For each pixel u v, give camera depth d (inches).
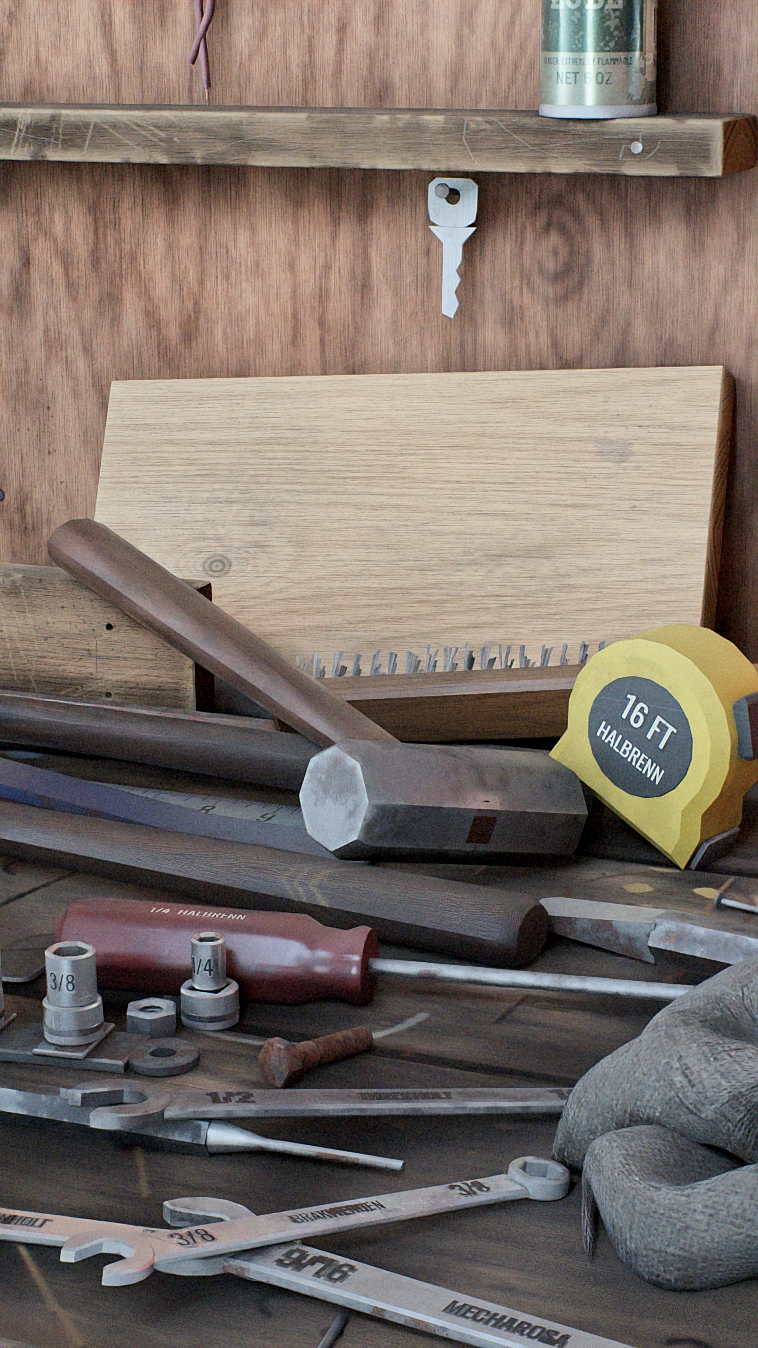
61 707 40.71
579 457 43.78
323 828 35.50
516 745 42.07
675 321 43.87
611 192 43.79
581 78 41.49
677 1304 25.62
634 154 41.60
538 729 41.04
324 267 46.19
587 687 37.61
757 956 29.54
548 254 44.48
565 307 44.59
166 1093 28.95
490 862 36.96
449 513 44.53
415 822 35.31
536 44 43.69
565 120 41.93
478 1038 31.89
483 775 36.22
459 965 32.57
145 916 33.11
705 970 33.65
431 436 44.95
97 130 45.28
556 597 43.45
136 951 32.98
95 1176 28.42
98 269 47.99
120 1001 33.12
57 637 44.44
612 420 43.68
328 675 44.83
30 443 49.46
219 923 32.87
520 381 44.49
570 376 44.14
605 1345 24.32
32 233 48.36
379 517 45.04
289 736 39.72
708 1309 25.52
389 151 43.23
